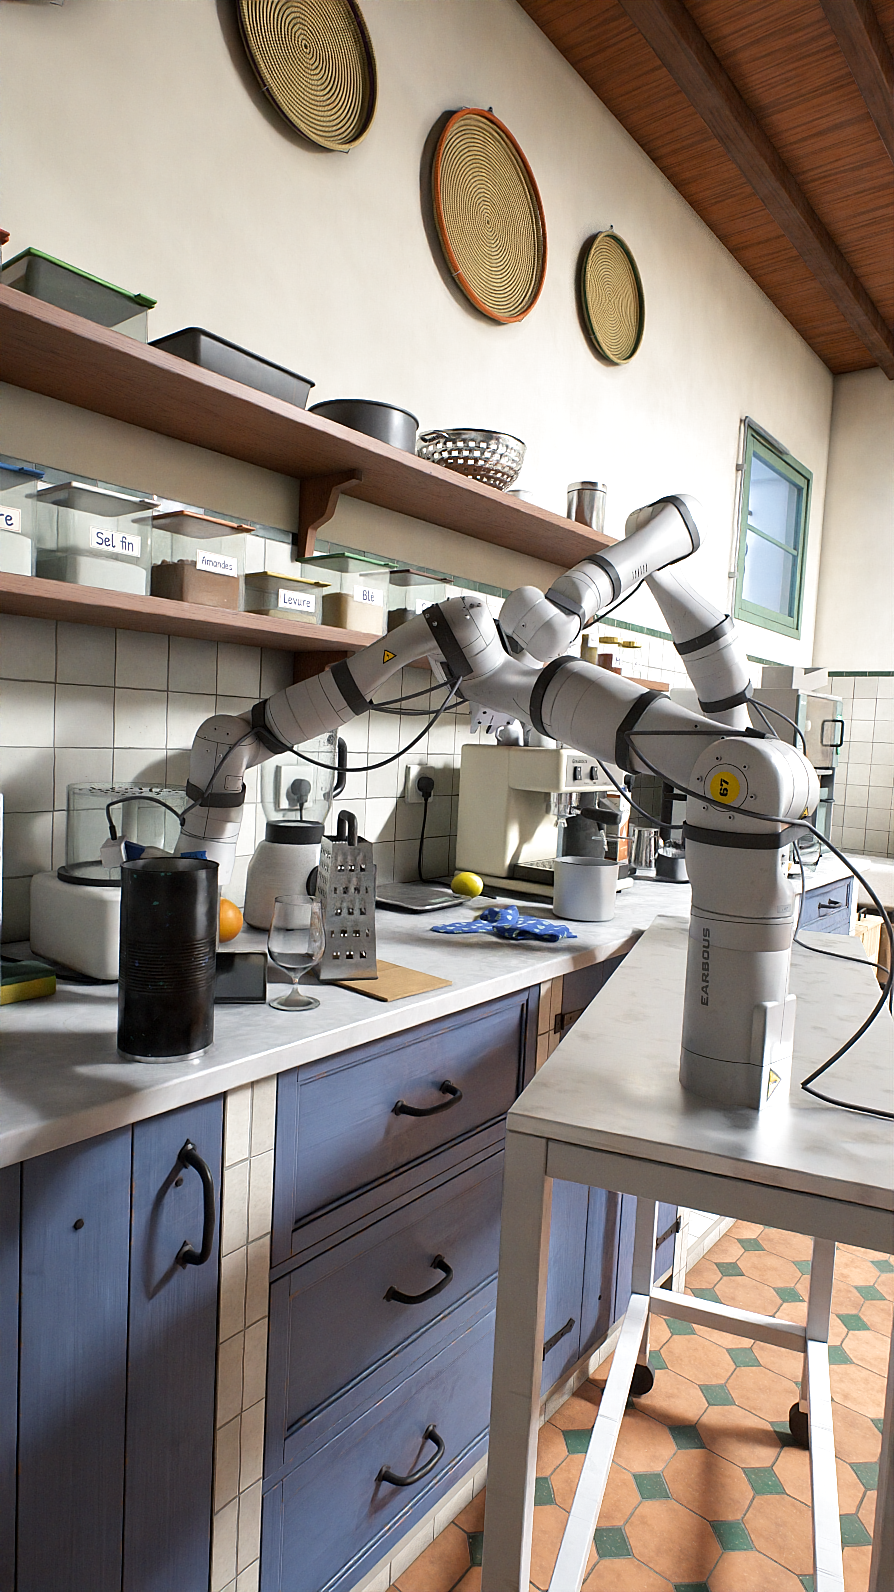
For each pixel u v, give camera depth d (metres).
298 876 1.489
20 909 1.366
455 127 1.960
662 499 1.298
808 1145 0.725
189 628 1.392
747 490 3.461
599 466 2.582
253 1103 0.985
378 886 1.892
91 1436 0.862
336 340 1.767
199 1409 0.962
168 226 1.465
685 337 2.935
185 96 1.469
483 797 1.998
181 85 1.462
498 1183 1.401
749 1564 1.366
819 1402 1.430
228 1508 1.007
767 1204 0.691
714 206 2.882
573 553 2.278
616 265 2.540
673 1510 1.455
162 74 1.435
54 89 1.306
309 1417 1.102
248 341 1.606
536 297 2.215
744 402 3.355
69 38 1.317
